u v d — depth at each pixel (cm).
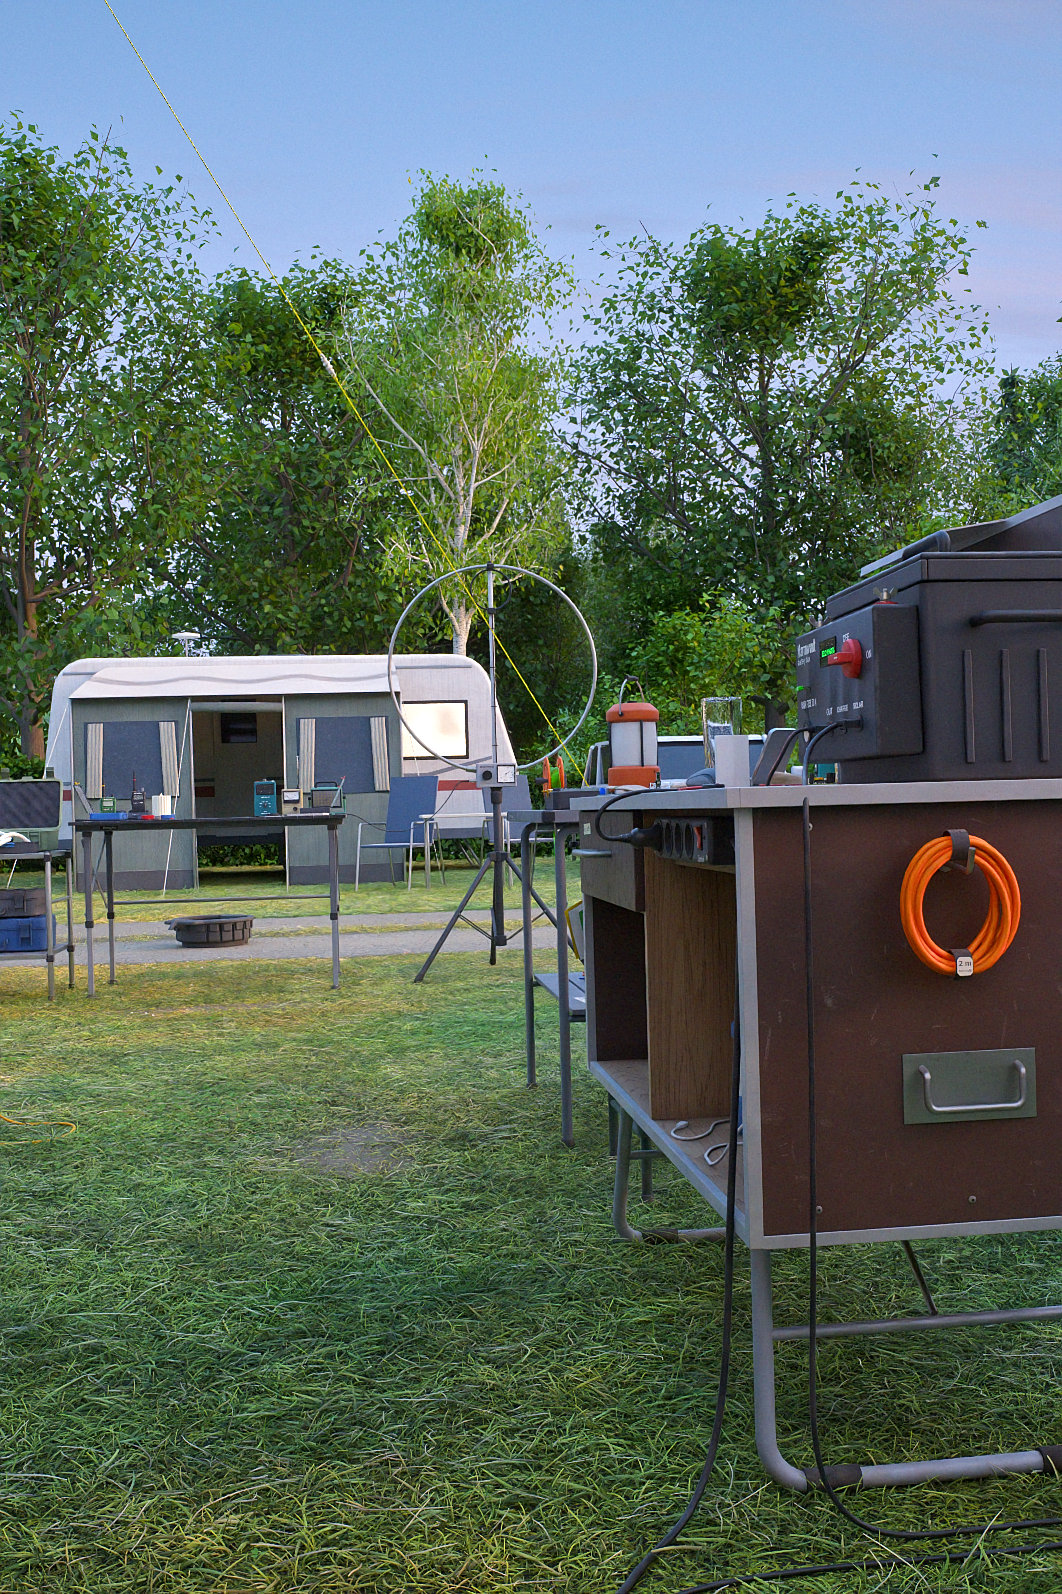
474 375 2329.8
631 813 206.5
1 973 726.0
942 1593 134.5
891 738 155.0
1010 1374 185.4
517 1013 536.2
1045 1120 153.1
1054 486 4428.7
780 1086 150.0
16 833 608.7
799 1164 150.2
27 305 1846.3
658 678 2332.2
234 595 3088.1
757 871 150.0
